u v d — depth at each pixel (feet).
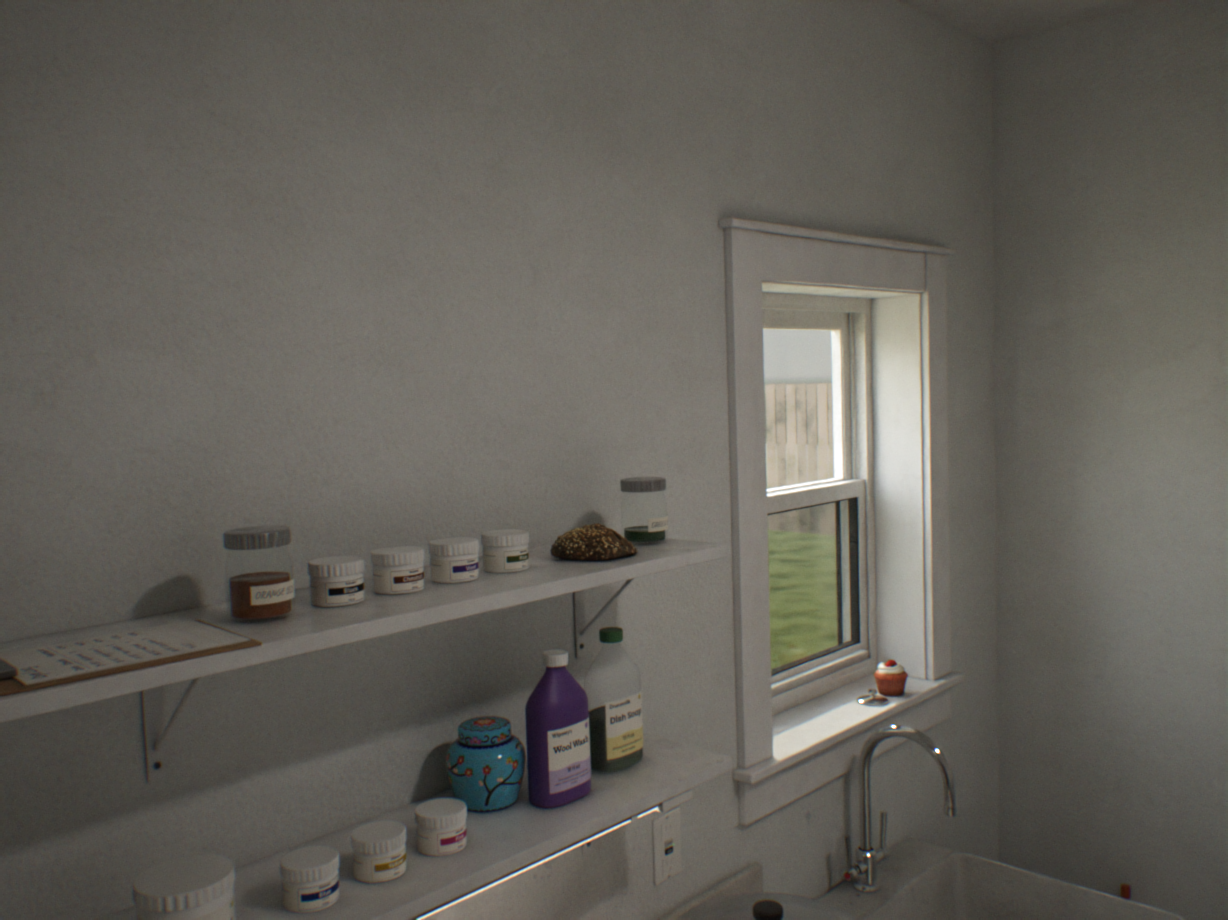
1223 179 7.881
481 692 5.161
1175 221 8.120
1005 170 8.974
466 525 5.073
